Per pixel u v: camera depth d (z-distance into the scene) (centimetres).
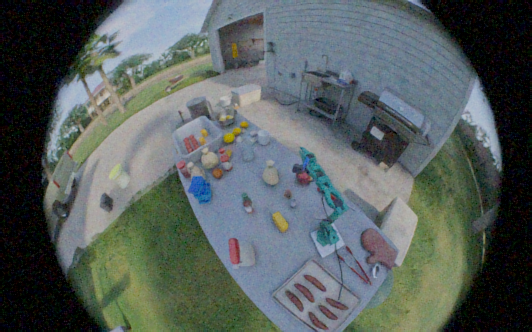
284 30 199.6
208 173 87.6
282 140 217.4
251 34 513.6
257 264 56.5
